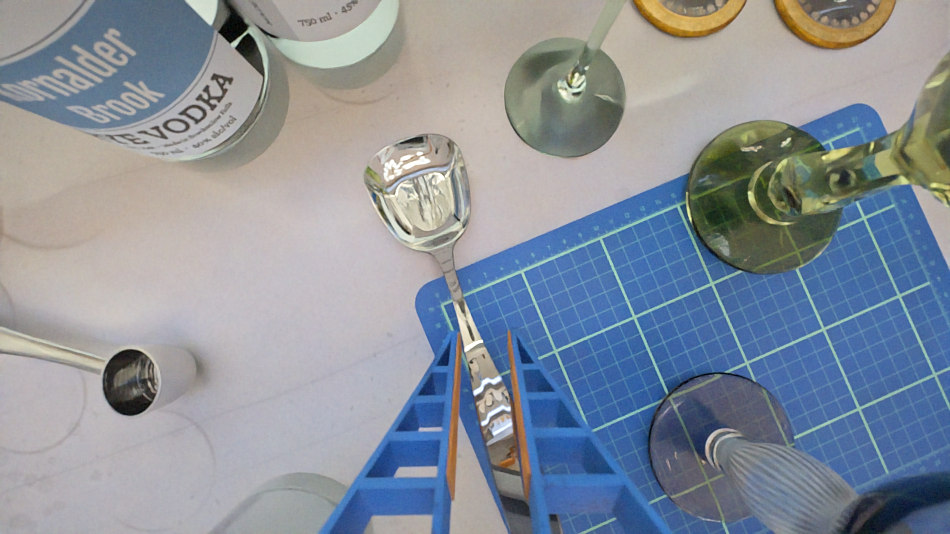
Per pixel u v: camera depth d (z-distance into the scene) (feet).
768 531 0.555
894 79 0.595
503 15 0.586
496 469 0.384
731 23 0.593
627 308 0.562
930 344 0.569
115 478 0.550
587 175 0.580
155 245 0.563
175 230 0.564
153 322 0.559
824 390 0.564
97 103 0.349
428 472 0.559
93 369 0.494
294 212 0.569
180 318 0.560
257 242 0.566
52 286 0.558
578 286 0.562
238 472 0.553
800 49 0.594
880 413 0.564
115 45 0.316
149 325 0.558
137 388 0.514
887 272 0.572
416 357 0.564
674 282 0.565
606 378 0.558
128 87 0.350
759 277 0.568
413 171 0.566
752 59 0.591
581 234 0.565
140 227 0.563
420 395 0.368
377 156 0.540
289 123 0.573
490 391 0.414
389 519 0.555
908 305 0.571
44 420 0.551
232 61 0.429
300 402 0.559
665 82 0.587
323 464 0.556
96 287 0.559
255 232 0.566
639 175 0.581
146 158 0.567
